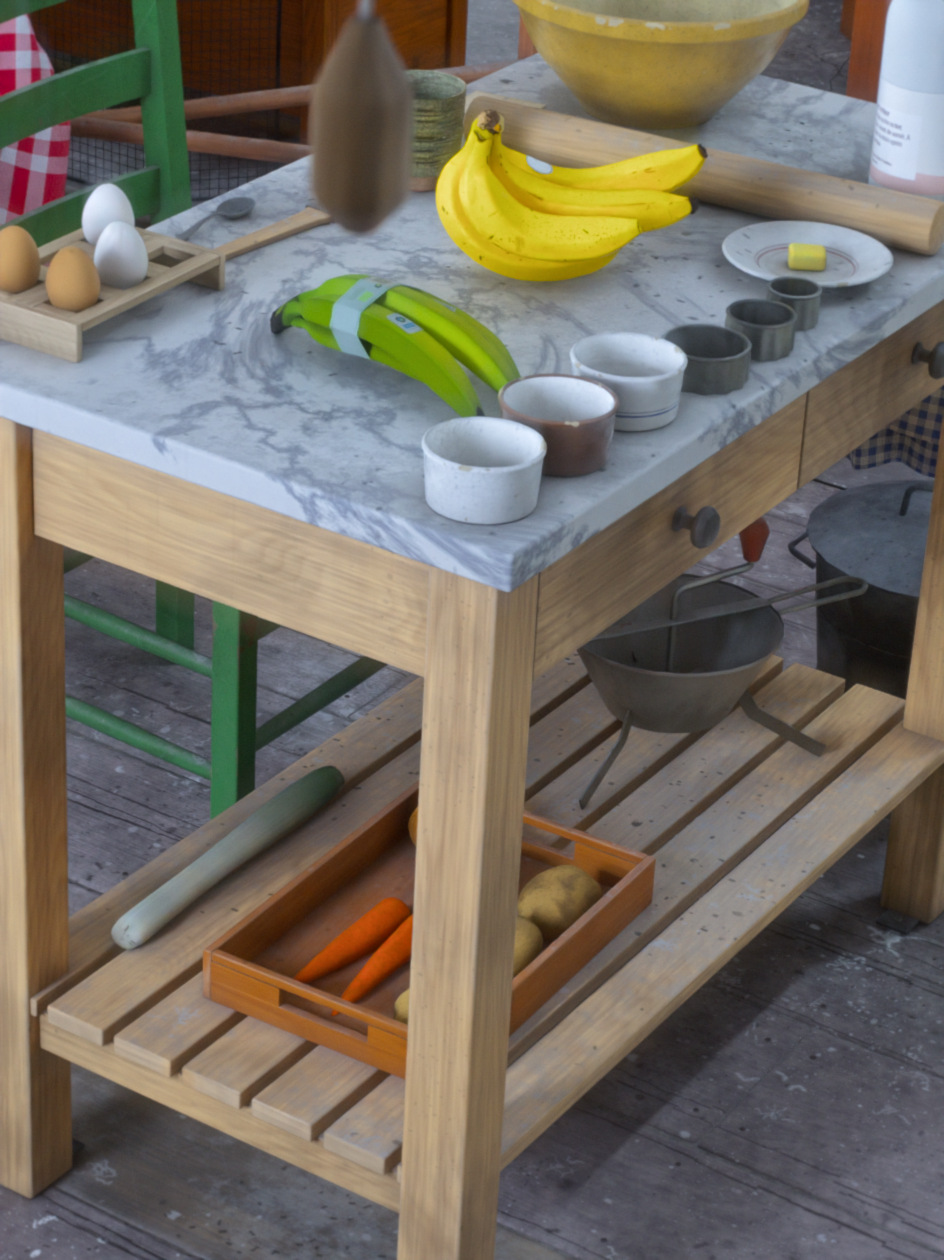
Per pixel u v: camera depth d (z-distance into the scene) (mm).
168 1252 2815
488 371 2426
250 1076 2684
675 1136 3002
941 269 2737
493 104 2916
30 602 2594
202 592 2488
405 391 2460
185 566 2488
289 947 2842
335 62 682
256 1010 2752
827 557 3434
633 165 2671
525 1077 2701
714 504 2570
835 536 3460
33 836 2698
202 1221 2856
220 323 2559
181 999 2777
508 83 3112
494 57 5761
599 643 3200
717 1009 3182
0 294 2508
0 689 2631
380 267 2680
